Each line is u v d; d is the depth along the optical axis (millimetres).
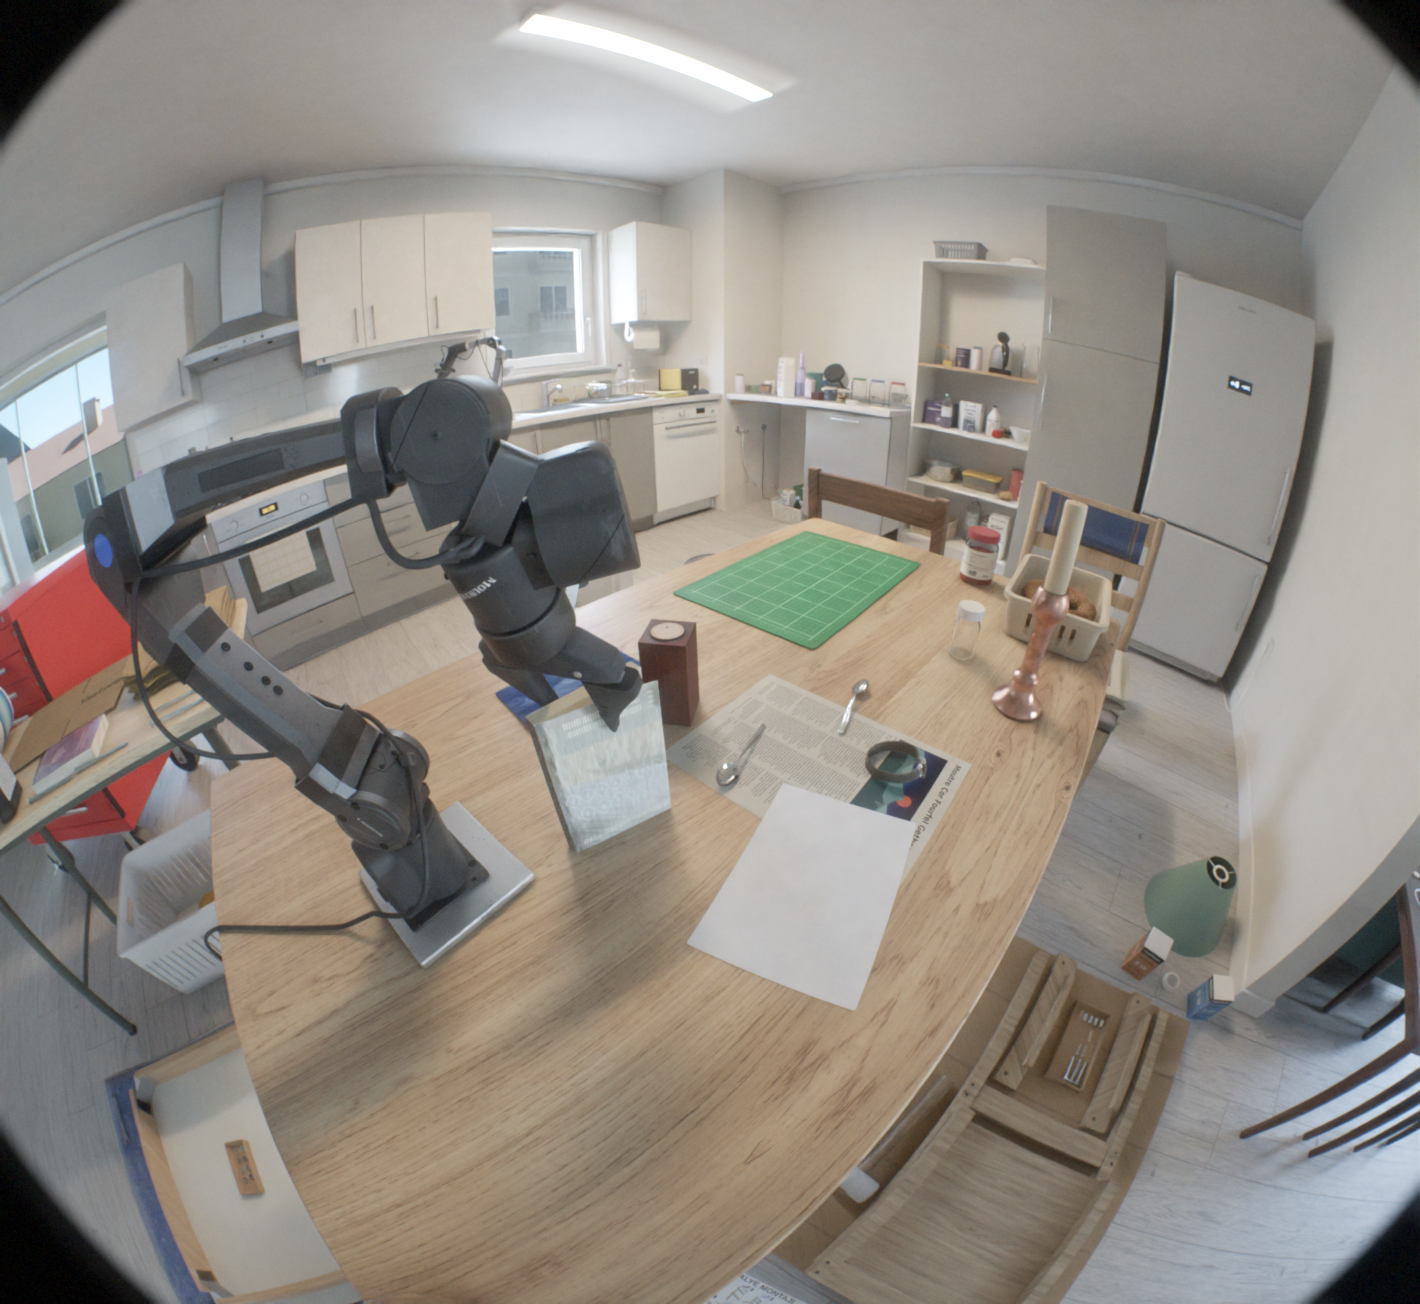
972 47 829
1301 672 1037
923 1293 296
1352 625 736
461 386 200
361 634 2247
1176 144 886
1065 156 1471
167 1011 515
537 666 331
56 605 574
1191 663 1838
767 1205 187
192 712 555
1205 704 1716
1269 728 1185
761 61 1167
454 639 2224
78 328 662
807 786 530
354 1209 123
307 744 279
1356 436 730
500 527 238
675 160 2306
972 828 468
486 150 1733
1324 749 750
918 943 365
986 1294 257
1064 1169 444
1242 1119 363
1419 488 393
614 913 396
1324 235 604
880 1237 422
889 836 467
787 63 1174
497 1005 309
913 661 734
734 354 3270
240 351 1377
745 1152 223
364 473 206
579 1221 168
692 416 3299
